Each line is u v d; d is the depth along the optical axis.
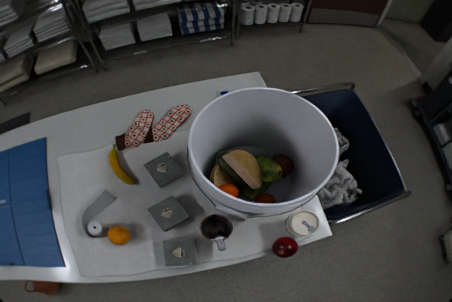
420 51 2.538
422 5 2.447
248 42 2.365
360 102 1.304
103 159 0.897
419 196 1.751
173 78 2.158
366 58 2.356
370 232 1.642
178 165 0.844
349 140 1.517
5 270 0.662
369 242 1.610
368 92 2.162
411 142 1.960
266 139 0.853
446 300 1.301
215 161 0.832
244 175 0.726
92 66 2.224
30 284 1.339
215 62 2.242
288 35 2.433
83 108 0.988
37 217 0.783
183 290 1.469
